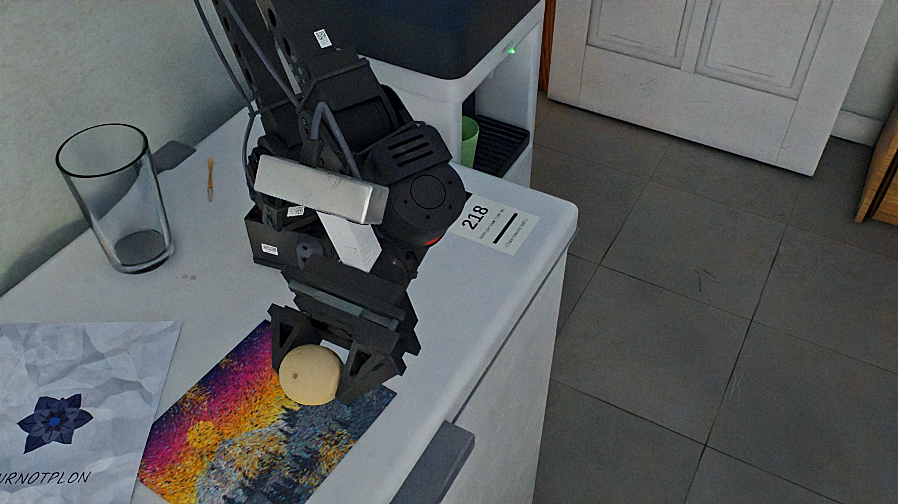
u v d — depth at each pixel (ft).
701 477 5.399
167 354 2.653
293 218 2.755
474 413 2.886
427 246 1.967
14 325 2.747
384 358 1.827
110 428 2.449
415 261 2.023
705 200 7.452
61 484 2.315
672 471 5.433
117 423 2.462
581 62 8.112
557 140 8.130
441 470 2.399
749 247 6.998
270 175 1.729
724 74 7.455
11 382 2.576
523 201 3.213
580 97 8.387
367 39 3.620
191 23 3.639
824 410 5.780
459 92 3.594
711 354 6.152
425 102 3.687
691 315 6.437
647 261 6.879
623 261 6.881
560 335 6.294
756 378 5.987
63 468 2.352
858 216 7.174
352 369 1.861
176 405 2.507
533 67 4.408
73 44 3.119
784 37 6.940
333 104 2.031
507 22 3.788
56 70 3.091
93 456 2.379
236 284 2.890
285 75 2.556
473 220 3.131
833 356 6.132
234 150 3.463
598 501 5.277
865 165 7.819
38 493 2.294
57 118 3.171
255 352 2.657
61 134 3.214
